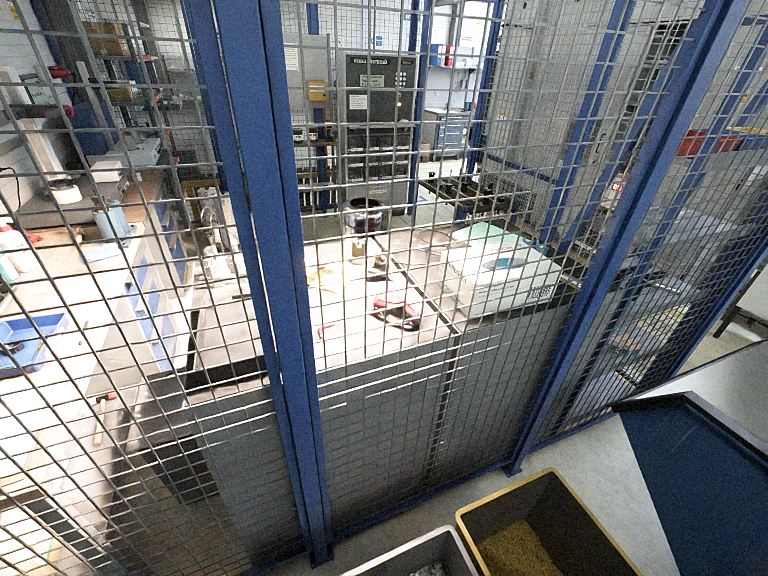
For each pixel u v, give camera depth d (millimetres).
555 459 1772
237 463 887
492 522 1214
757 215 1295
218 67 442
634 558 1427
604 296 1228
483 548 1266
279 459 946
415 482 1448
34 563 1077
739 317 2871
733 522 857
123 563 1105
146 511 1499
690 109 805
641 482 1691
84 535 939
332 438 1048
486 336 1076
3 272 1340
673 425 947
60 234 1737
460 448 1374
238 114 467
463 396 1160
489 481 1666
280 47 456
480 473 1571
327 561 1373
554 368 1285
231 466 936
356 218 2368
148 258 2071
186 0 2806
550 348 1209
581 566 1117
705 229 1401
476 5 8499
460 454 1405
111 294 1338
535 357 1272
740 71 837
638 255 1846
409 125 3713
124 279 1473
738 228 1353
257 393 829
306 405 838
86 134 2505
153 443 1221
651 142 840
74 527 907
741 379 1289
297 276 651
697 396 876
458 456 1477
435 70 6496
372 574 952
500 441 1567
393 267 1322
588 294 1096
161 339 622
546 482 1196
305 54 3290
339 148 564
